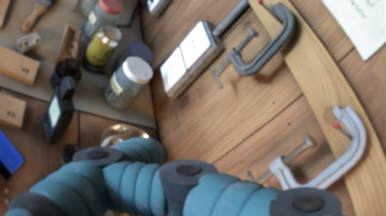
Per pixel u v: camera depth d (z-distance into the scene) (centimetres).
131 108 74.6
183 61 68.0
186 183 6.8
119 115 70.3
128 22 100.0
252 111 52.3
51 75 63.4
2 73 52.8
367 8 36.8
